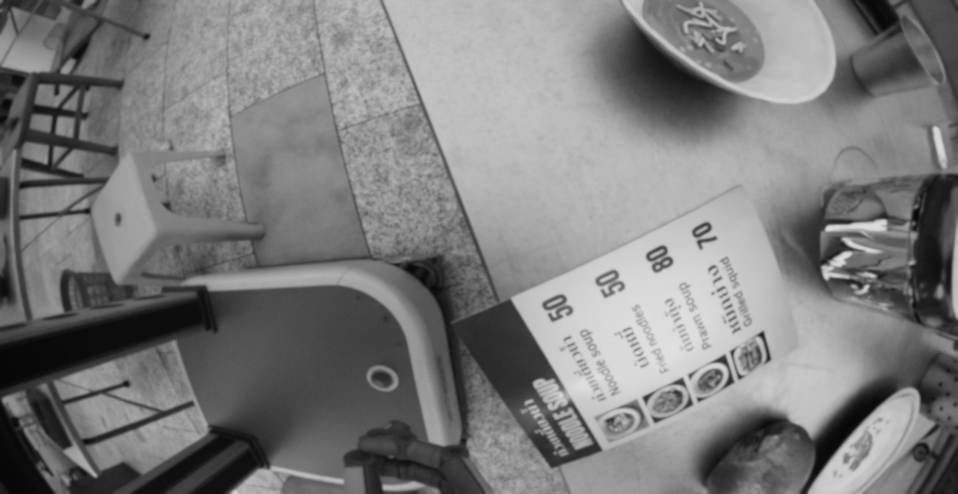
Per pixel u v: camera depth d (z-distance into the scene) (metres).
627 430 0.216
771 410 0.200
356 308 0.515
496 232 0.223
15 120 0.473
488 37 0.216
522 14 0.211
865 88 0.167
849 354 0.185
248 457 0.540
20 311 0.378
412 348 0.508
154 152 0.608
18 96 0.504
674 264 0.206
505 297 0.225
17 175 0.379
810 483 0.189
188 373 0.586
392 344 0.511
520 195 0.220
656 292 0.209
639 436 0.217
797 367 0.195
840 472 0.175
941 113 0.137
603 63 0.207
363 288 0.513
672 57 0.149
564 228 0.218
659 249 0.207
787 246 0.195
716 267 0.202
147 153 0.587
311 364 0.534
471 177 0.223
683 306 0.207
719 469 0.193
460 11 0.217
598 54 0.207
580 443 0.221
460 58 0.220
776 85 0.154
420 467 0.202
